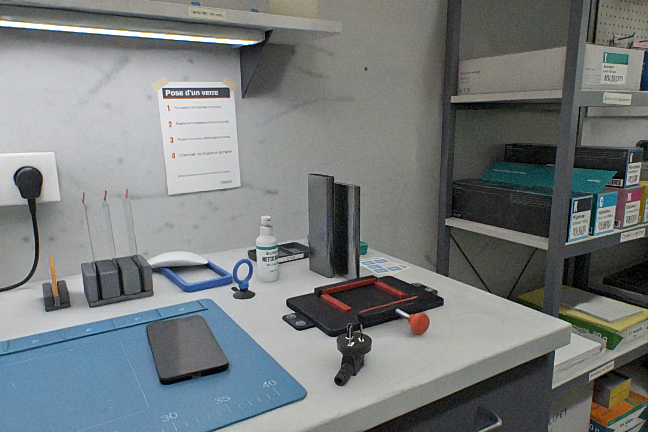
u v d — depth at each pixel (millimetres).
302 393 477
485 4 1274
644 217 1191
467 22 1252
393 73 1155
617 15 1560
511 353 576
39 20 646
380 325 636
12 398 477
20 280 818
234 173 982
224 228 995
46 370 528
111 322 649
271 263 801
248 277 749
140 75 861
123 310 696
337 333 603
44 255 830
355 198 772
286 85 1013
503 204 1159
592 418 1358
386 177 1199
